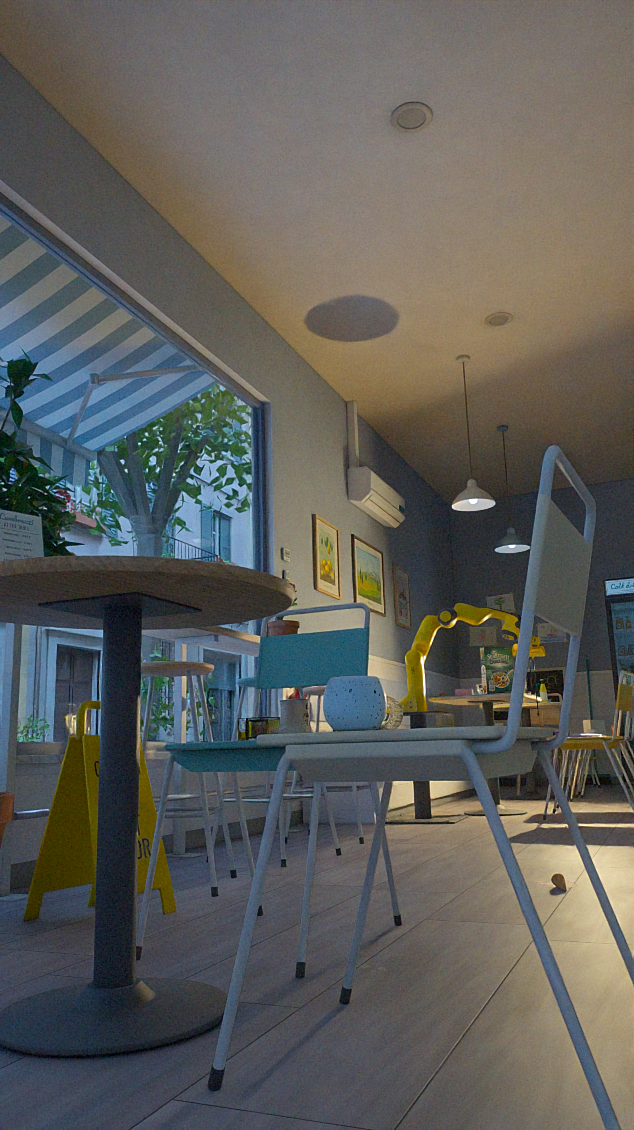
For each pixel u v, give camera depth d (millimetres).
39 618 1709
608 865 3019
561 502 9254
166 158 3953
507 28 3290
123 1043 1265
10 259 4139
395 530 7675
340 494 6422
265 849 1145
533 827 4447
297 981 1630
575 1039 929
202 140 3844
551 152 3989
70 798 2393
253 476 5358
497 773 1171
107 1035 1291
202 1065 1207
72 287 4446
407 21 3245
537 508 1100
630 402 6976
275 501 5299
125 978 1431
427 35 3311
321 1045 1274
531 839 3900
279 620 4691
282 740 1189
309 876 1732
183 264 4532
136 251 4108
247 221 4441
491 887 2630
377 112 3705
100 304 4632
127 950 1442
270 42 3322
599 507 9082
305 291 5137
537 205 4380
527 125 3810
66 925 2235
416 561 8223
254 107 3656
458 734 1079
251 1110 1051
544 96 3642
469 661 9321
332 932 2054
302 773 1181
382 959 1779
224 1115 1039
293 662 2330
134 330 4926
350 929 2082
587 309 5451
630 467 8642
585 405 7010
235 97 3597
